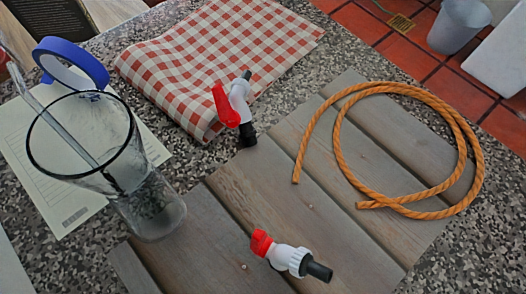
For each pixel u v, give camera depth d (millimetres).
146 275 360
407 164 439
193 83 474
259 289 358
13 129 442
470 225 403
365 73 515
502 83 1594
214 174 421
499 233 400
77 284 355
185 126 431
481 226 403
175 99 436
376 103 486
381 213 405
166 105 442
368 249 383
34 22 610
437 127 471
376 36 1816
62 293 350
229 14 560
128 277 359
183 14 564
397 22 1873
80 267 363
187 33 534
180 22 553
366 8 1926
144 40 531
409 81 511
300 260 280
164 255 371
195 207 399
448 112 481
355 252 381
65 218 388
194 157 433
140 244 376
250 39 534
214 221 392
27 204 395
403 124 470
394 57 1745
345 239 388
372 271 371
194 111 420
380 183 424
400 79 512
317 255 377
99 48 519
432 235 394
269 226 392
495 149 457
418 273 374
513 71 1519
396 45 1788
